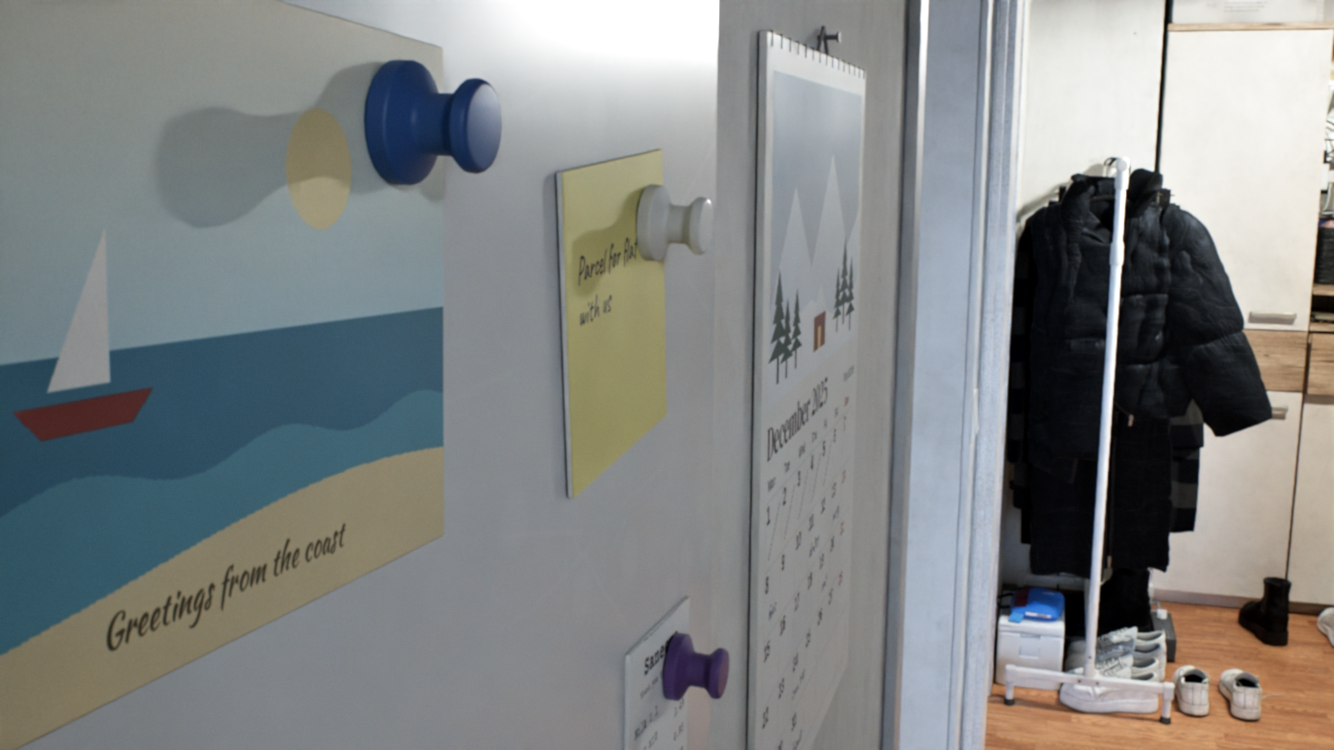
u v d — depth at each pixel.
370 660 0.259
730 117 0.545
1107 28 4.196
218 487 0.204
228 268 0.204
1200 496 4.415
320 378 0.231
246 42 0.205
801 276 0.687
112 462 0.181
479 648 0.309
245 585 0.213
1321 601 4.354
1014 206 3.506
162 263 0.188
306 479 0.229
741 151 0.567
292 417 0.224
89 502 0.177
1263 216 4.211
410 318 0.263
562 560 0.359
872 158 0.948
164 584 0.193
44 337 0.167
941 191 2.007
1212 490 4.400
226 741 0.214
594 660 0.390
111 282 0.178
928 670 2.141
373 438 0.251
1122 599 4.037
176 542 0.195
